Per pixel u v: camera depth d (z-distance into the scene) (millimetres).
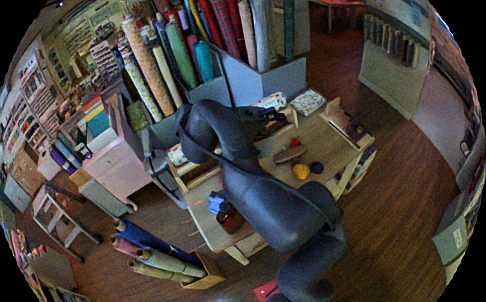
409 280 976
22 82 1169
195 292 1353
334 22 3847
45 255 1096
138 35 988
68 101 1901
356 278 1196
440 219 1164
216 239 817
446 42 1613
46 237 1723
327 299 314
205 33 1499
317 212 323
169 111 1496
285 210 320
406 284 966
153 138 2012
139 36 999
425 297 688
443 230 920
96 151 1257
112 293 1339
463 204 688
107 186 1443
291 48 1035
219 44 1372
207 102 413
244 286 1346
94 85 1856
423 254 1061
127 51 1118
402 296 904
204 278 1055
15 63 946
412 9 839
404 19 1116
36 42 1092
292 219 311
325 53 2930
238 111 545
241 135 378
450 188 1281
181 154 872
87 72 3478
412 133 1823
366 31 1625
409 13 963
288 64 1098
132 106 2046
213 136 432
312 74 2614
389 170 1653
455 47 1153
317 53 2945
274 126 1109
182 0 1732
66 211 1371
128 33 939
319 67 2700
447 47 1721
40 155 2158
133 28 929
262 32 868
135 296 1335
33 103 1592
